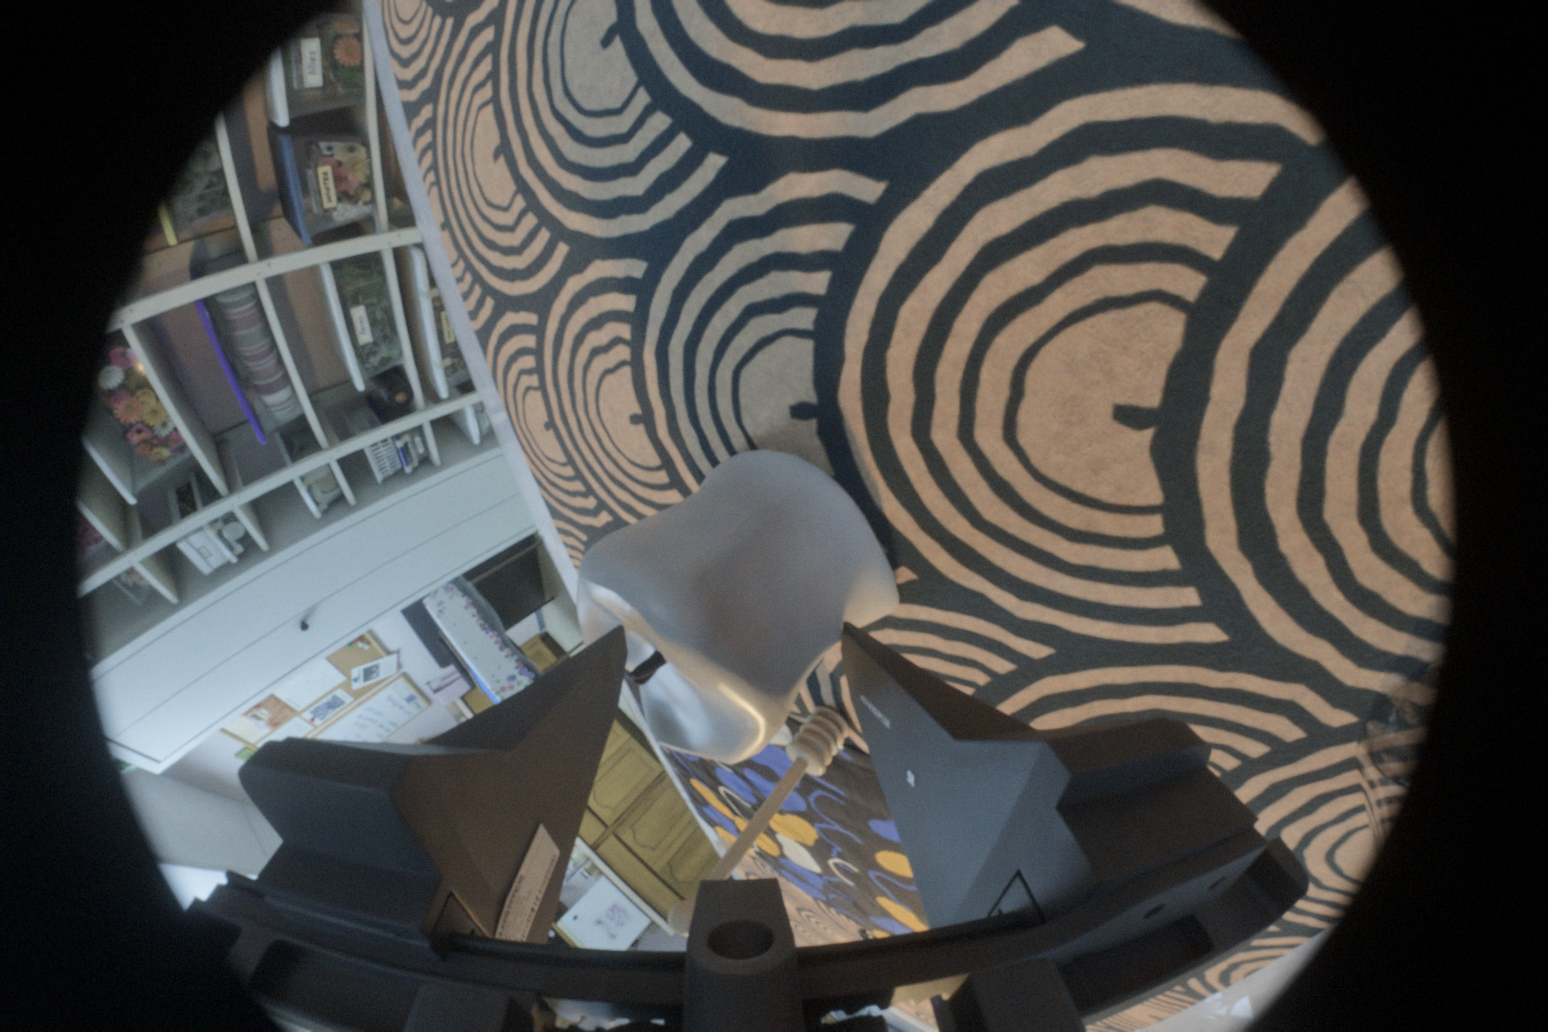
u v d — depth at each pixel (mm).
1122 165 59
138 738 841
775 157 95
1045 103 60
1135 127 54
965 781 67
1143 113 52
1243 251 54
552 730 78
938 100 70
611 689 106
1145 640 99
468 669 2076
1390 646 58
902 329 101
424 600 2015
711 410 152
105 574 638
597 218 137
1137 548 91
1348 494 57
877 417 117
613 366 172
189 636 929
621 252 139
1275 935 102
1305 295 50
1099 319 75
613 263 144
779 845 366
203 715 1063
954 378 99
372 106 663
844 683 185
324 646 1454
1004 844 56
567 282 163
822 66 77
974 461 106
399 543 1531
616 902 2567
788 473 129
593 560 98
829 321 111
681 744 125
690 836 2921
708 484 138
